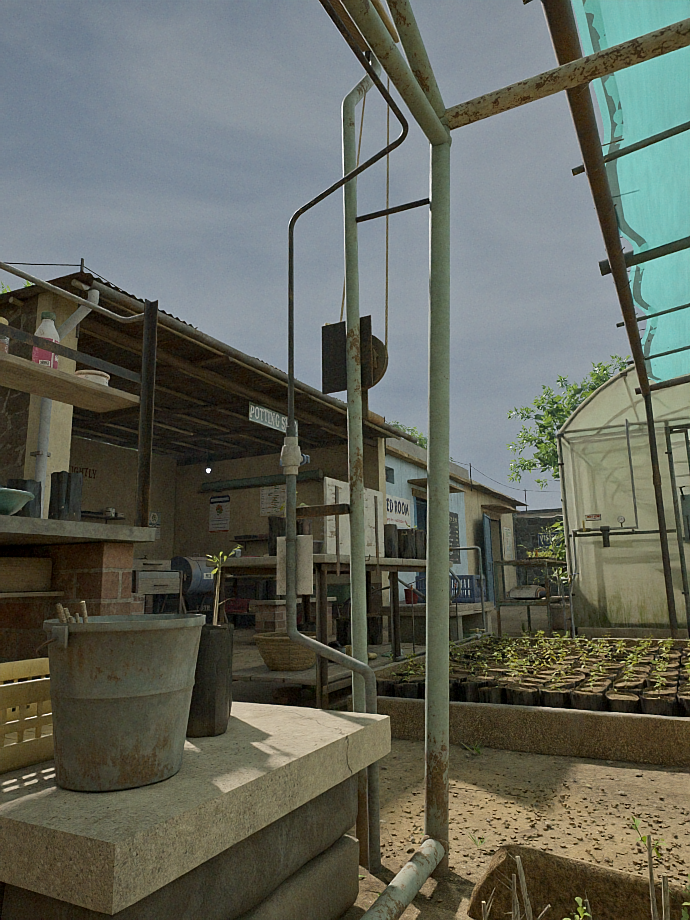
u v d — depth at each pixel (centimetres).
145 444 191.9
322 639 289.2
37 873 74.8
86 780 86.9
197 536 1052.6
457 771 212.3
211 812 83.9
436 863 131.8
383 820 170.4
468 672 295.1
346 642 401.4
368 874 138.2
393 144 164.5
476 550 1356.3
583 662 314.3
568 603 873.8
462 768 215.3
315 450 970.5
